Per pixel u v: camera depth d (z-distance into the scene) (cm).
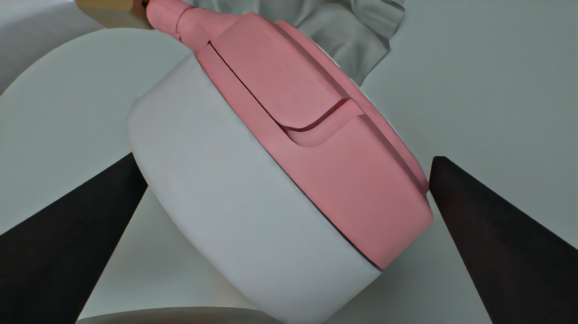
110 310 40.3
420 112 43.9
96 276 10.0
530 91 44.0
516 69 44.6
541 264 8.3
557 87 44.0
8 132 45.0
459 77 44.6
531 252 8.7
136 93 45.5
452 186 11.8
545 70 44.5
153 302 40.4
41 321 7.8
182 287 40.6
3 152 44.5
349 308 39.6
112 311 40.3
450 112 43.8
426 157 42.7
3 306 7.0
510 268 8.6
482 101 43.9
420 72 44.9
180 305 40.2
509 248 8.9
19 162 44.2
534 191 41.5
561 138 42.7
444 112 43.8
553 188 41.6
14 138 44.8
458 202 11.3
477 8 46.4
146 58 46.5
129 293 40.6
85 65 46.5
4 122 45.3
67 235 9.0
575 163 42.1
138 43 46.9
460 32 45.8
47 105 45.6
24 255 8.2
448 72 44.8
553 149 42.5
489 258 9.5
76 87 45.9
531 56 44.9
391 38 46.0
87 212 9.8
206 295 40.3
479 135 43.1
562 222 40.8
